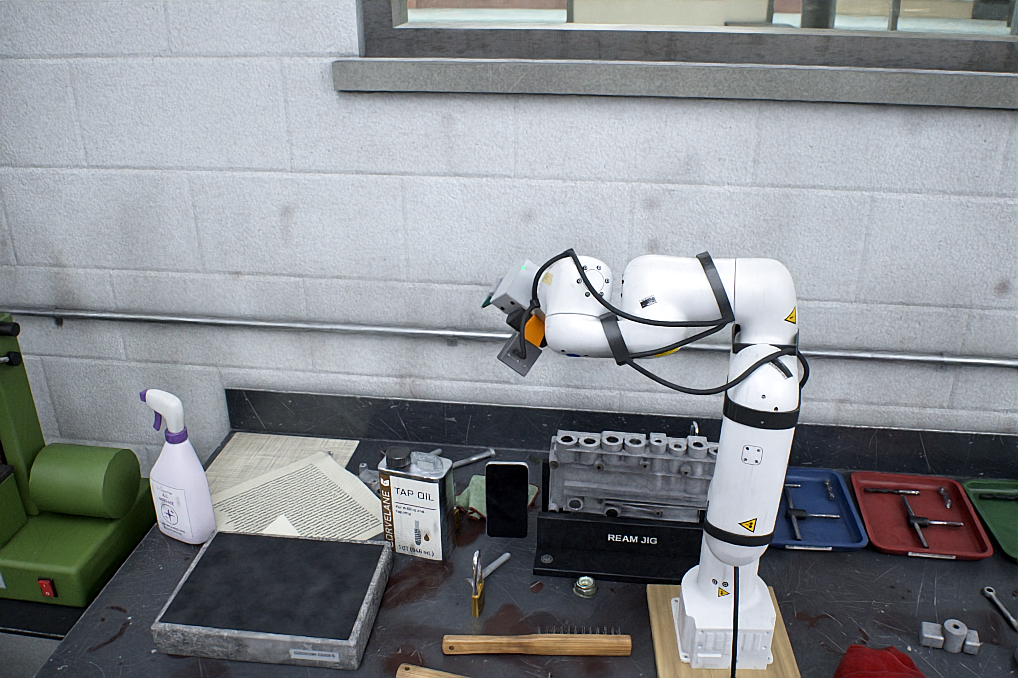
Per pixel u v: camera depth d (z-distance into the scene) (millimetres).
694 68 1387
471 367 1694
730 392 985
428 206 1568
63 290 1741
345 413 1756
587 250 1565
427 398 1736
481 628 1291
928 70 1365
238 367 1765
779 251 1520
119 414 1853
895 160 1430
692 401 1664
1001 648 1239
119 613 1313
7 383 1435
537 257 1583
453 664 1226
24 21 1516
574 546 1432
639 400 1678
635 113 1453
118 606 1327
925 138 1408
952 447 1616
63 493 1467
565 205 1535
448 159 1527
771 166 1461
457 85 1446
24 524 1509
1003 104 1346
